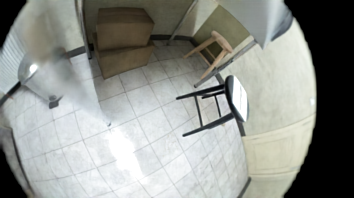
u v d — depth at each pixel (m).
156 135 0.660
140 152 0.585
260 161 0.658
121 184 0.458
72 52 0.580
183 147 0.690
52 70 0.054
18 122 0.223
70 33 0.423
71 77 0.087
